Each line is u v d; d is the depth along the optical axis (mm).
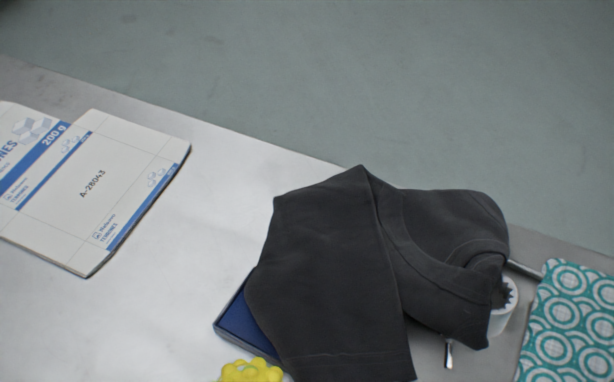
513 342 513
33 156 655
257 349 504
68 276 567
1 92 729
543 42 2069
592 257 562
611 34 2083
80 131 676
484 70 1990
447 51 2055
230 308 530
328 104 1914
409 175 1725
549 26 2121
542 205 1645
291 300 500
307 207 551
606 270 553
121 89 1989
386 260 520
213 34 2153
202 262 572
